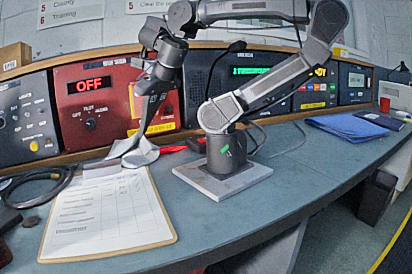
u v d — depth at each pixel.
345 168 0.469
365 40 1.482
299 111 0.938
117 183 0.463
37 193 0.420
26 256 0.235
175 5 0.375
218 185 0.427
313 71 0.325
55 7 0.590
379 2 1.514
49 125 0.537
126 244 0.288
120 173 0.509
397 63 1.686
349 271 0.882
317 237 1.204
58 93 0.525
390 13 1.510
